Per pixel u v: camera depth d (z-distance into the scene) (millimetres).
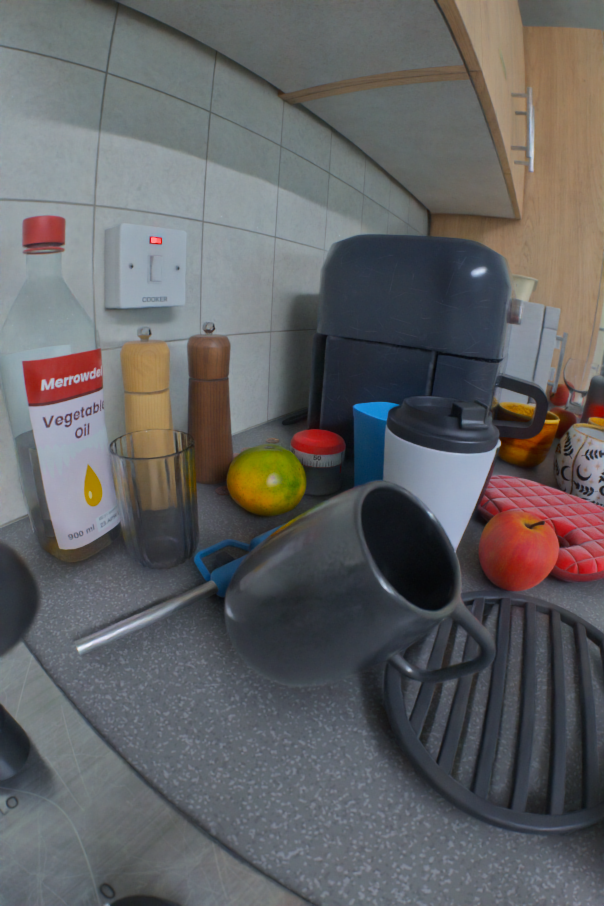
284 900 96
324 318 481
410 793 147
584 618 254
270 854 118
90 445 278
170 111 328
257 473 356
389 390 458
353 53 318
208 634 242
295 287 627
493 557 277
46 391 233
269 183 498
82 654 201
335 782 154
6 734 123
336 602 146
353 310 447
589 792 118
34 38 179
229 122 398
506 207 848
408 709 194
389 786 151
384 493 187
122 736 165
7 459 315
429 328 406
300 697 202
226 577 269
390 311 424
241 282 519
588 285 891
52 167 259
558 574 287
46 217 207
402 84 377
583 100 677
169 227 393
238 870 107
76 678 193
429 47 284
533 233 928
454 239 385
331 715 191
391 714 176
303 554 161
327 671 164
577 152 759
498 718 168
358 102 446
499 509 373
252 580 182
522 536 264
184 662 218
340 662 158
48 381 232
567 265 906
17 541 307
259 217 506
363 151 646
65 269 311
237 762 161
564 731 153
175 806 135
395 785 151
